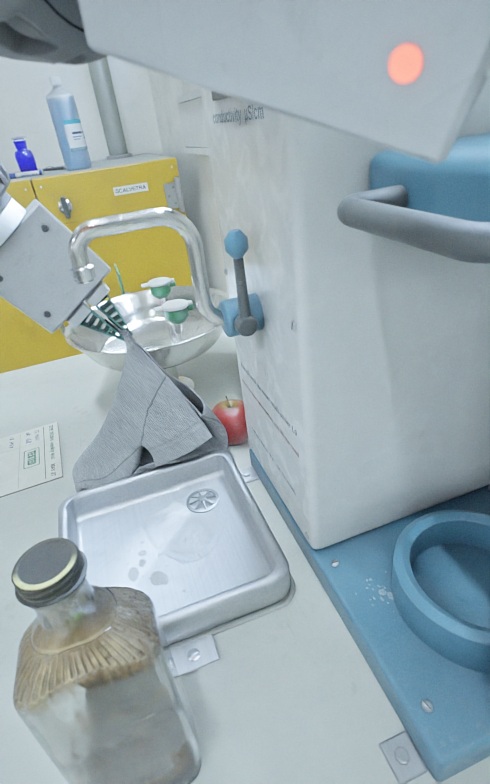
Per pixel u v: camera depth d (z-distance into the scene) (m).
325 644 0.391
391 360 0.354
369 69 0.083
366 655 0.366
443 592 0.382
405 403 0.380
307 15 0.081
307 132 0.255
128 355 0.512
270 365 0.402
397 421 0.387
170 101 1.637
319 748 0.329
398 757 0.313
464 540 0.418
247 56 0.091
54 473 0.628
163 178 1.490
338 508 0.414
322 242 0.289
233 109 0.323
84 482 0.575
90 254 0.445
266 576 0.413
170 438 0.538
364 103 0.087
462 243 0.161
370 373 0.352
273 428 0.448
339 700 0.353
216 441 0.589
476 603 0.371
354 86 0.086
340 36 0.081
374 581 0.403
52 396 0.824
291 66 0.088
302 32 0.083
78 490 0.570
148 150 1.989
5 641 0.427
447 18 0.073
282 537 0.494
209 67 0.096
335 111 0.091
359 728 0.336
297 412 0.368
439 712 0.313
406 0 0.073
